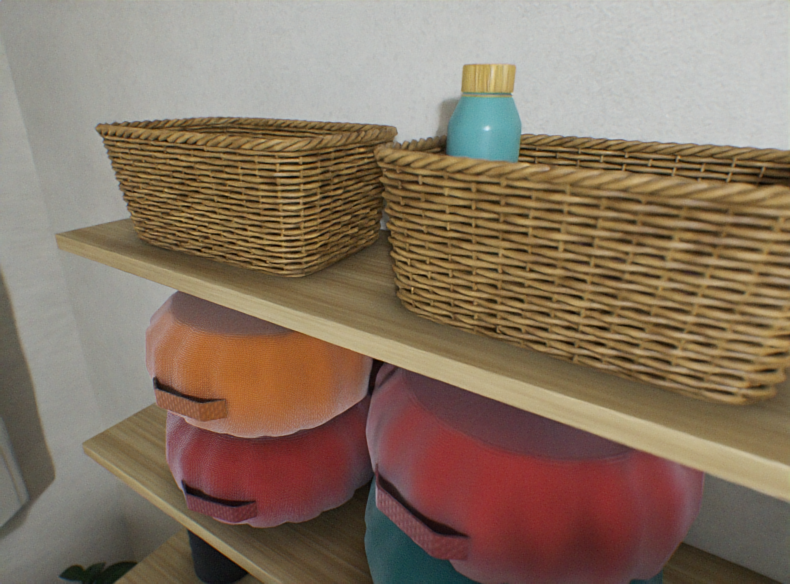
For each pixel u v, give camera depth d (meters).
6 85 1.242
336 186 0.559
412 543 0.491
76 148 1.186
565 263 0.362
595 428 0.350
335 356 0.583
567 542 0.367
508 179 0.359
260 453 0.612
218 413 0.553
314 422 0.601
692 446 0.317
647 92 0.524
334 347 0.589
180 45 0.883
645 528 0.379
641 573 0.409
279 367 0.553
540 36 0.563
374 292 0.530
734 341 0.323
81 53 1.053
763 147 0.486
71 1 1.015
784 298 0.297
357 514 0.694
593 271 0.350
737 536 0.621
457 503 0.392
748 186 0.282
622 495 0.373
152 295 1.210
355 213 0.615
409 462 0.420
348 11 0.683
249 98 0.834
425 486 0.408
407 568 0.482
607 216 0.330
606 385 0.369
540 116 0.590
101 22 0.984
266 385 0.553
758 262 0.294
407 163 0.402
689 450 0.319
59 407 1.527
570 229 0.347
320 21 0.712
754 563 0.620
